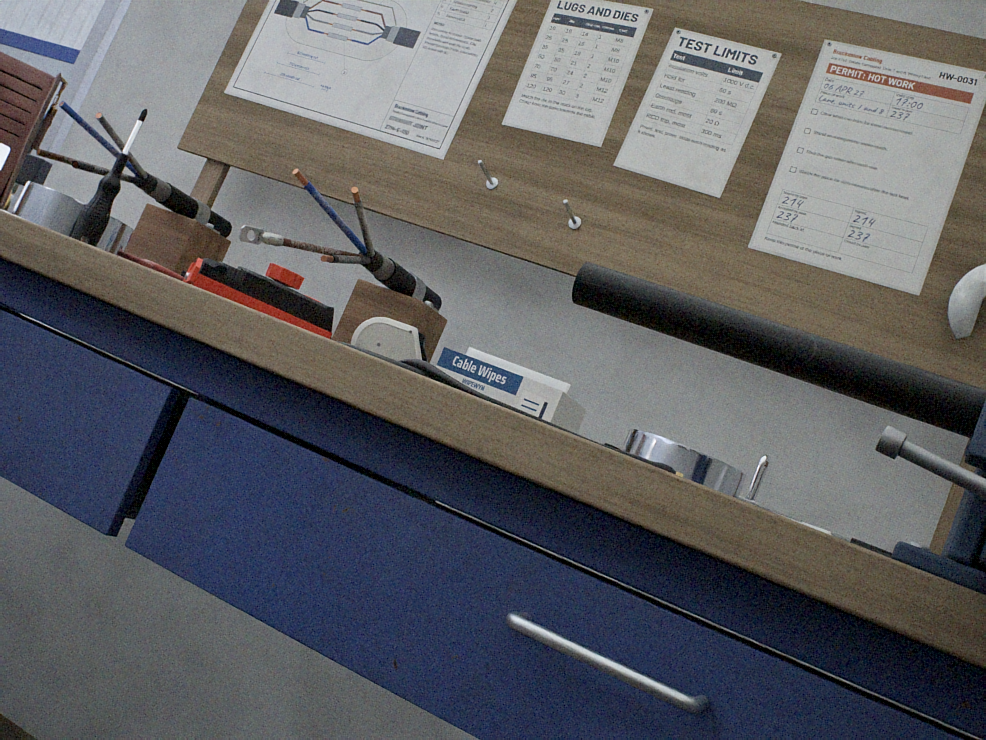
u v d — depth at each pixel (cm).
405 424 75.5
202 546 82.2
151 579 163.3
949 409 64.4
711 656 67.6
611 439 143.9
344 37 164.5
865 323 127.6
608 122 145.6
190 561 82.2
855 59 135.9
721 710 66.6
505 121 151.1
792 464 135.1
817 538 64.3
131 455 86.5
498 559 73.9
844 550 63.6
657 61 145.4
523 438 72.3
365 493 78.6
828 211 132.3
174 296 85.2
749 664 66.7
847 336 128.0
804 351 68.1
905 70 133.3
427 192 152.7
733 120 139.5
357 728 146.0
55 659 165.8
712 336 70.7
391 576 76.3
